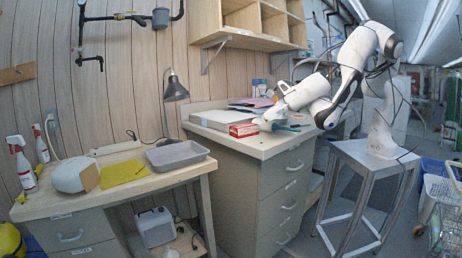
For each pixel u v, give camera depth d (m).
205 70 1.141
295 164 0.824
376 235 0.784
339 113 0.564
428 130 2.905
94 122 0.812
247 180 0.738
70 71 0.686
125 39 0.837
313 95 0.603
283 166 0.757
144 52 0.921
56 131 0.667
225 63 1.270
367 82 0.697
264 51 1.471
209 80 1.215
